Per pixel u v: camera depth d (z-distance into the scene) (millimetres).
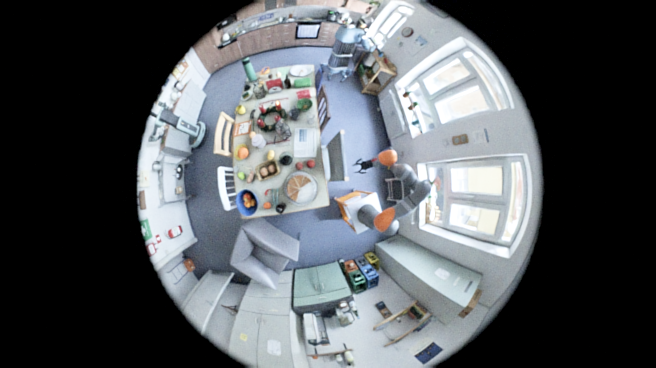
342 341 470
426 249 1382
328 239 1794
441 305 437
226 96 1060
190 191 933
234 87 1086
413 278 1013
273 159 813
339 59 1181
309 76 898
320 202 1003
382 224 795
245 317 377
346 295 1015
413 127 1467
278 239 1081
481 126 431
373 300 1132
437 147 1114
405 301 927
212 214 1164
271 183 876
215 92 895
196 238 926
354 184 1885
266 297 857
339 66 1392
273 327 412
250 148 800
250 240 900
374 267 1917
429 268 984
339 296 1008
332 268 1592
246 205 761
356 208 1181
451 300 358
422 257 1249
